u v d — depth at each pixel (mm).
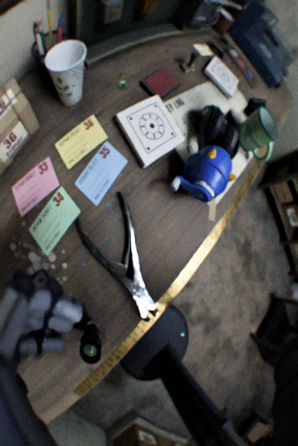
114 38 314
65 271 279
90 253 297
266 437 179
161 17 337
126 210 304
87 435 806
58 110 284
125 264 317
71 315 77
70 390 256
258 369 1688
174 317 1040
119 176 323
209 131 340
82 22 212
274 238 1821
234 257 1556
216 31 480
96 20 231
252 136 380
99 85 316
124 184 325
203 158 276
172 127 342
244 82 495
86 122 303
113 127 323
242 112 463
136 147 313
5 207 241
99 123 314
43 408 222
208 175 269
